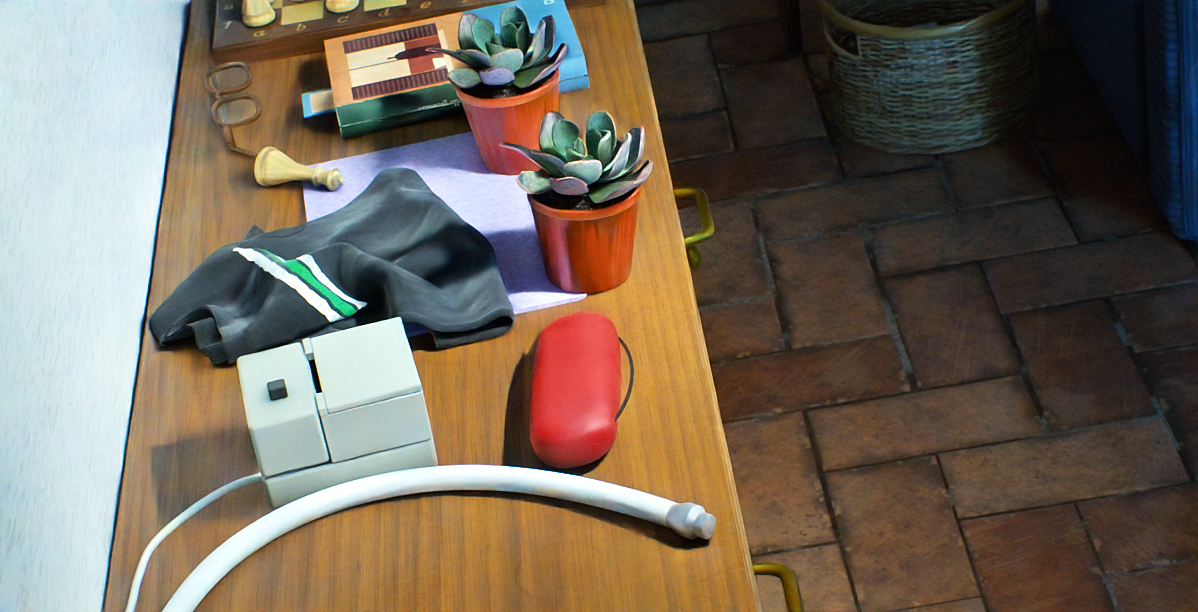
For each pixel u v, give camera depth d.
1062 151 3.577
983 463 2.991
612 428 1.696
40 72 1.744
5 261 1.556
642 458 1.705
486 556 1.639
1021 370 3.139
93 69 1.933
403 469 1.715
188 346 1.914
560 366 1.743
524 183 1.836
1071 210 3.440
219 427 1.814
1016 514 2.900
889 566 2.854
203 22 2.410
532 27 2.219
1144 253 3.322
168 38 2.307
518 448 1.736
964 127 3.601
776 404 3.156
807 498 2.983
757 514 2.971
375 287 1.883
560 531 1.650
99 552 1.682
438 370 1.834
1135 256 3.319
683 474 1.683
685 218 3.575
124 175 1.987
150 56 2.196
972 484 2.960
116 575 1.681
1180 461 2.938
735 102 3.846
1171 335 3.156
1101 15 3.396
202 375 1.876
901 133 3.620
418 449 1.709
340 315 1.880
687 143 3.759
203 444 1.798
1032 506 2.909
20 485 1.502
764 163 3.674
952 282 3.332
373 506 1.704
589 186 1.860
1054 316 3.229
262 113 2.228
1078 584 2.780
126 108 2.043
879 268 3.388
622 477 1.690
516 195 2.029
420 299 1.855
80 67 1.885
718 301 3.378
